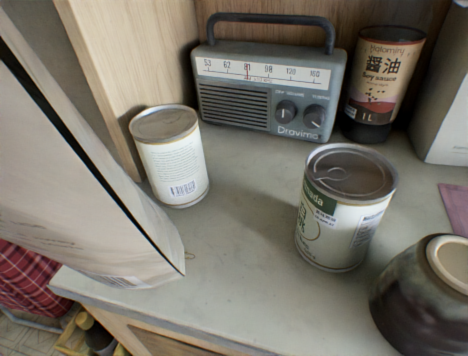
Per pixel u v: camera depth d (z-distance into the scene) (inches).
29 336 40.61
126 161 14.69
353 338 9.32
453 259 7.65
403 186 14.50
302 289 10.65
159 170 12.40
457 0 13.76
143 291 10.88
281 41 18.48
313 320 9.80
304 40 18.05
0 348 39.59
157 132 11.90
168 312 10.24
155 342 13.82
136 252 2.09
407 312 8.07
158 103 16.00
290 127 17.16
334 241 9.83
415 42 13.09
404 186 14.50
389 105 15.22
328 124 16.15
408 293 7.98
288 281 10.92
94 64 11.17
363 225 9.12
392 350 9.01
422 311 7.67
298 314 9.97
